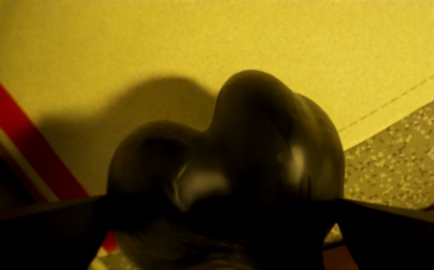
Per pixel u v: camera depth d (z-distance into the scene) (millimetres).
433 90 153
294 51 141
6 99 124
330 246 178
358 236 90
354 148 161
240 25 135
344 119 152
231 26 135
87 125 139
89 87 135
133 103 139
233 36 136
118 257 165
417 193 174
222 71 140
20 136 128
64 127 137
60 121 136
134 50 133
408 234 70
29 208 58
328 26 140
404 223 71
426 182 173
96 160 144
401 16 142
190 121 145
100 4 125
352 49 144
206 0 131
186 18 132
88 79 134
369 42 144
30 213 54
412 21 144
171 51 135
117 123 141
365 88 150
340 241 178
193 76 139
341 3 138
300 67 144
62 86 133
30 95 129
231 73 141
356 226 92
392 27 143
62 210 63
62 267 63
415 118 161
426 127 163
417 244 67
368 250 85
